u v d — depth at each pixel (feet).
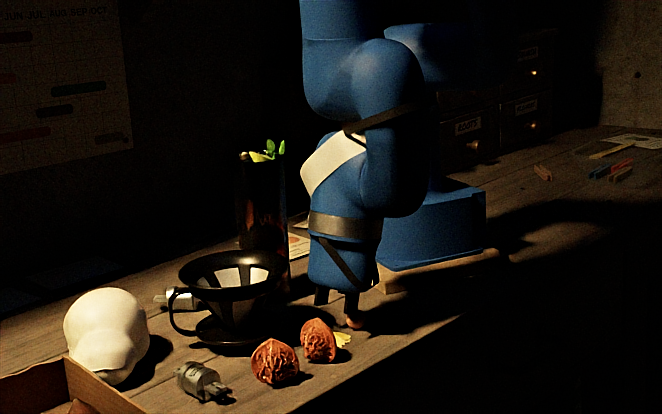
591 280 4.088
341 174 2.862
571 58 6.446
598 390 4.583
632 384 4.530
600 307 4.189
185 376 2.713
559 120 6.624
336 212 2.886
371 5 2.727
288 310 3.339
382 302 3.350
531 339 3.771
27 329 3.343
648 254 4.481
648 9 6.000
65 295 3.657
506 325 3.611
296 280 3.637
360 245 2.907
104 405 2.572
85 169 4.213
